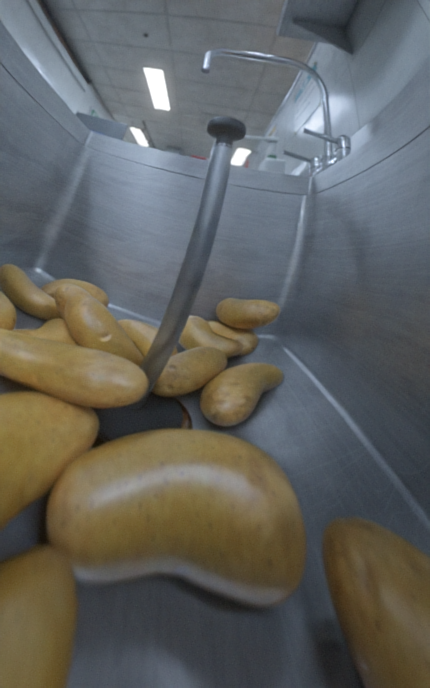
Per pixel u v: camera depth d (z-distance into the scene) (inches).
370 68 15.50
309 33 23.76
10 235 10.64
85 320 4.67
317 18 21.83
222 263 11.47
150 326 6.63
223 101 142.58
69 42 142.46
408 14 9.91
